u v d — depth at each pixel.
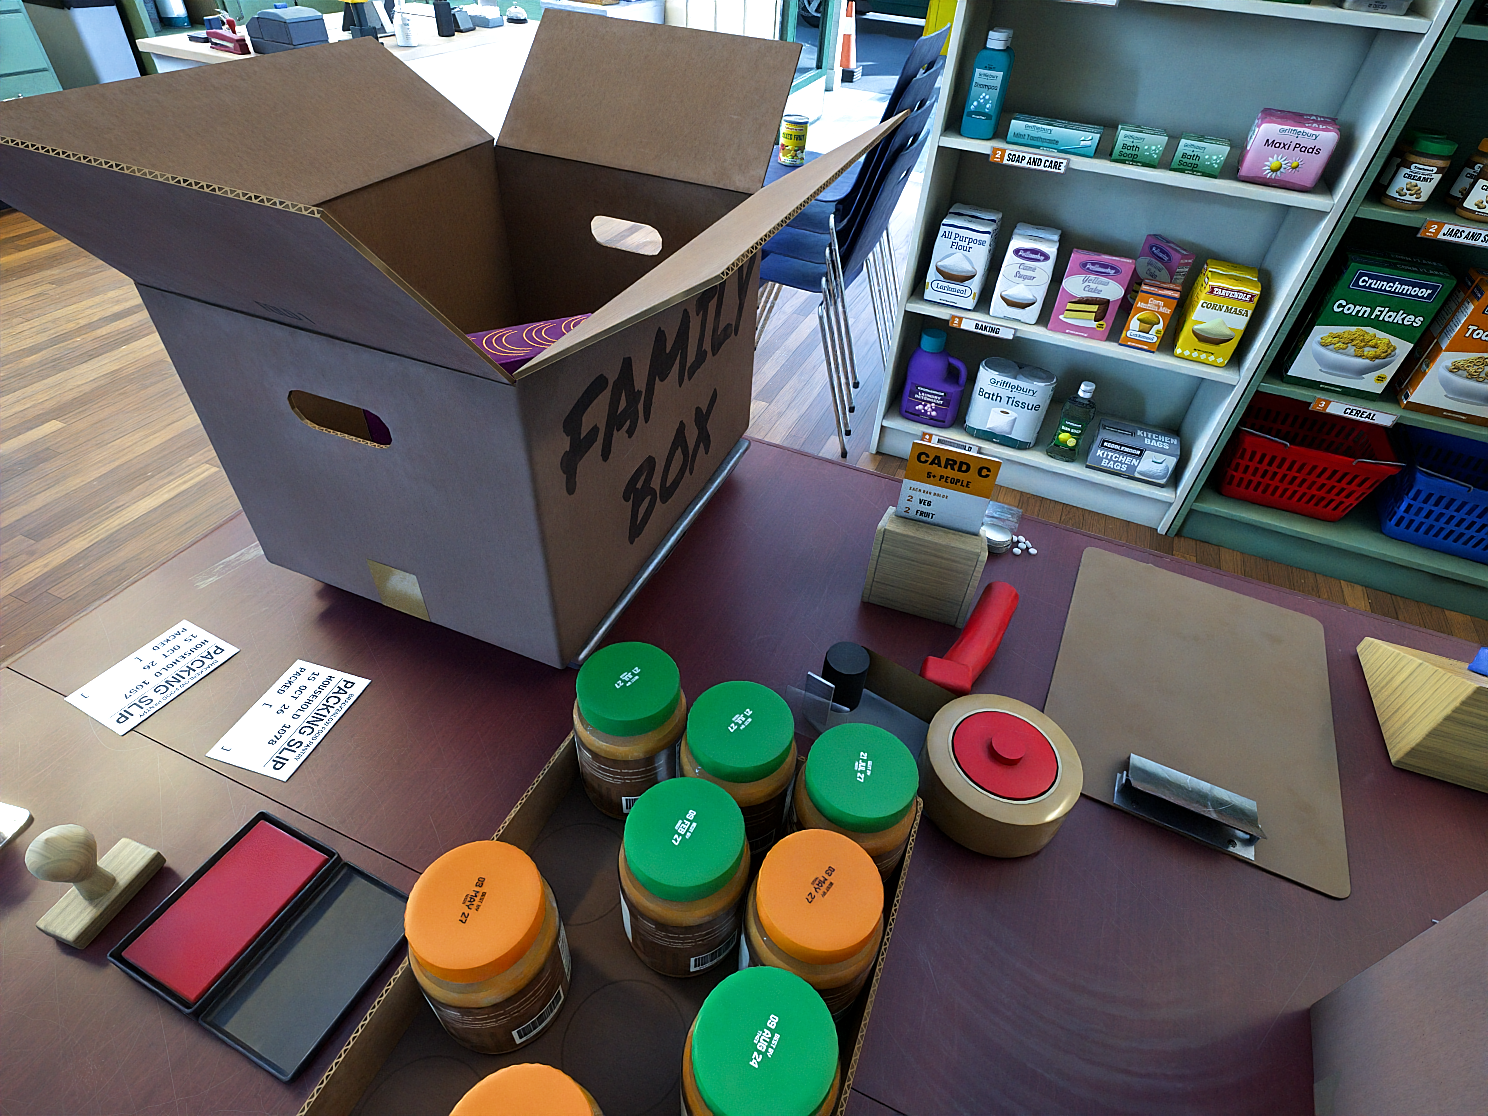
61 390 2.315
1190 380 2.205
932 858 0.556
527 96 0.783
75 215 0.410
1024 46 1.892
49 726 0.592
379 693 0.633
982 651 0.652
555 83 0.778
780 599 0.743
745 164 0.725
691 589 0.745
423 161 0.710
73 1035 0.444
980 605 0.697
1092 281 1.838
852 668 0.613
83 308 2.703
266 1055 0.440
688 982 0.482
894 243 3.671
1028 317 1.948
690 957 0.455
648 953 0.463
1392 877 0.567
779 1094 0.340
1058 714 0.656
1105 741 0.638
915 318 2.242
